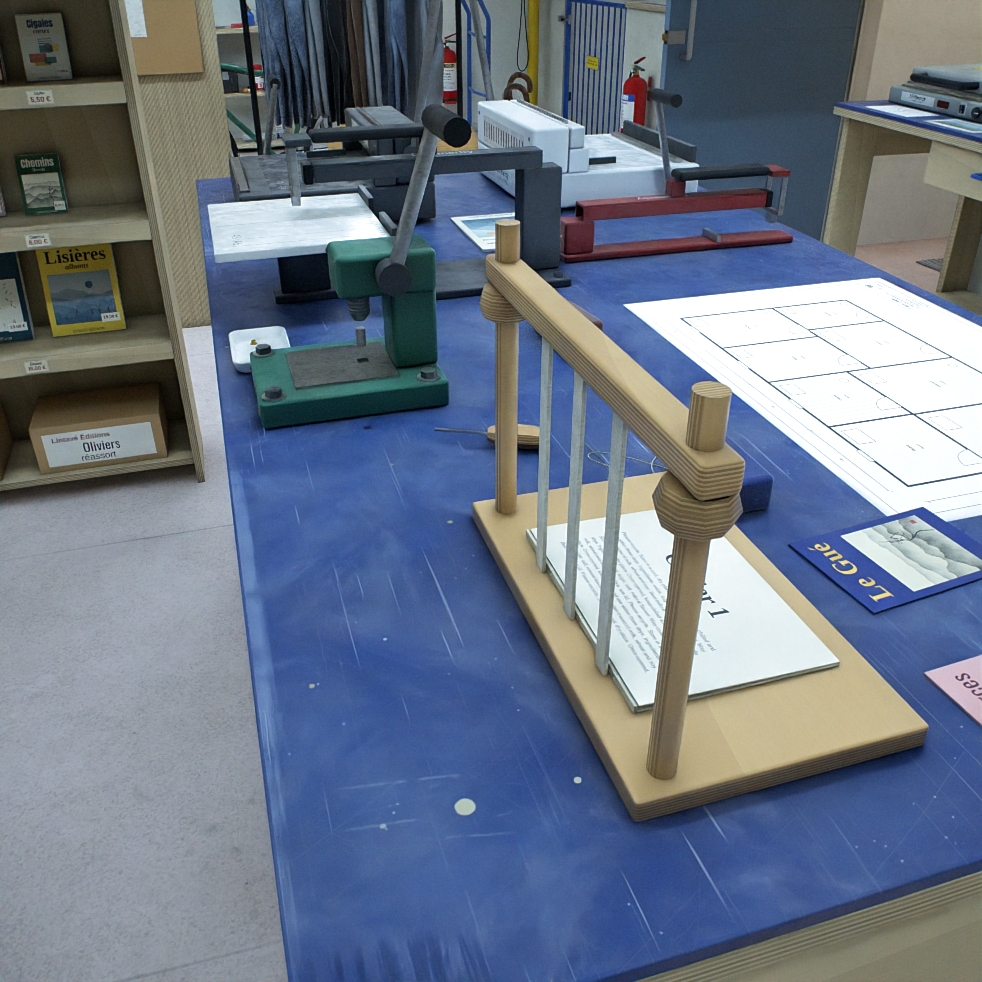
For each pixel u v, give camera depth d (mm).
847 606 694
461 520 800
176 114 3309
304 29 3322
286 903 480
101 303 2490
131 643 2034
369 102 3524
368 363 1014
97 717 1838
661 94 1603
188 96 3291
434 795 542
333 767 561
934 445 915
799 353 1120
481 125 1908
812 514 806
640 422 462
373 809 533
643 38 5607
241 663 1977
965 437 929
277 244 1144
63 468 2531
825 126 3973
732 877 492
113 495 2581
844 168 3012
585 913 475
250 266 1431
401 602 701
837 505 818
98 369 2665
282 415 945
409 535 780
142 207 2416
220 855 1558
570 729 587
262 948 1411
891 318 1224
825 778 551
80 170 2394
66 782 1693
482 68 1892
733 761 540
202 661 1983
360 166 1220
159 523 2456
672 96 1570
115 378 2692
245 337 1154
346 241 975
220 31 6332
